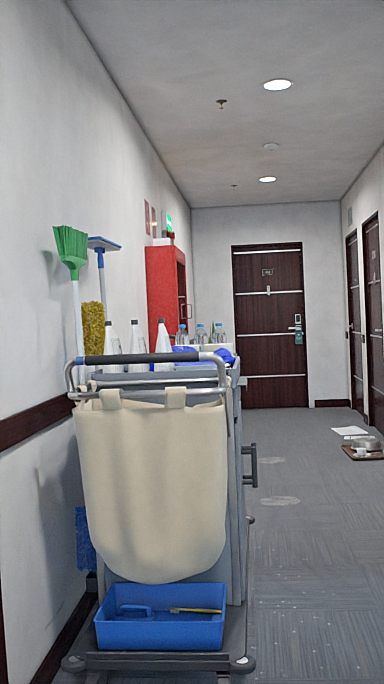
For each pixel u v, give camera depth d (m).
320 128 4.903
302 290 8.213
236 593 2.292
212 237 8.300
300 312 8.258
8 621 1.864
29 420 2.090
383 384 6.076
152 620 2.136
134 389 2.301
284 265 8.257
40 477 2.211
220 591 2.256
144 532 1.955
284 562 3.172
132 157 4.273
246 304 8.318
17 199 2.102
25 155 2.193
